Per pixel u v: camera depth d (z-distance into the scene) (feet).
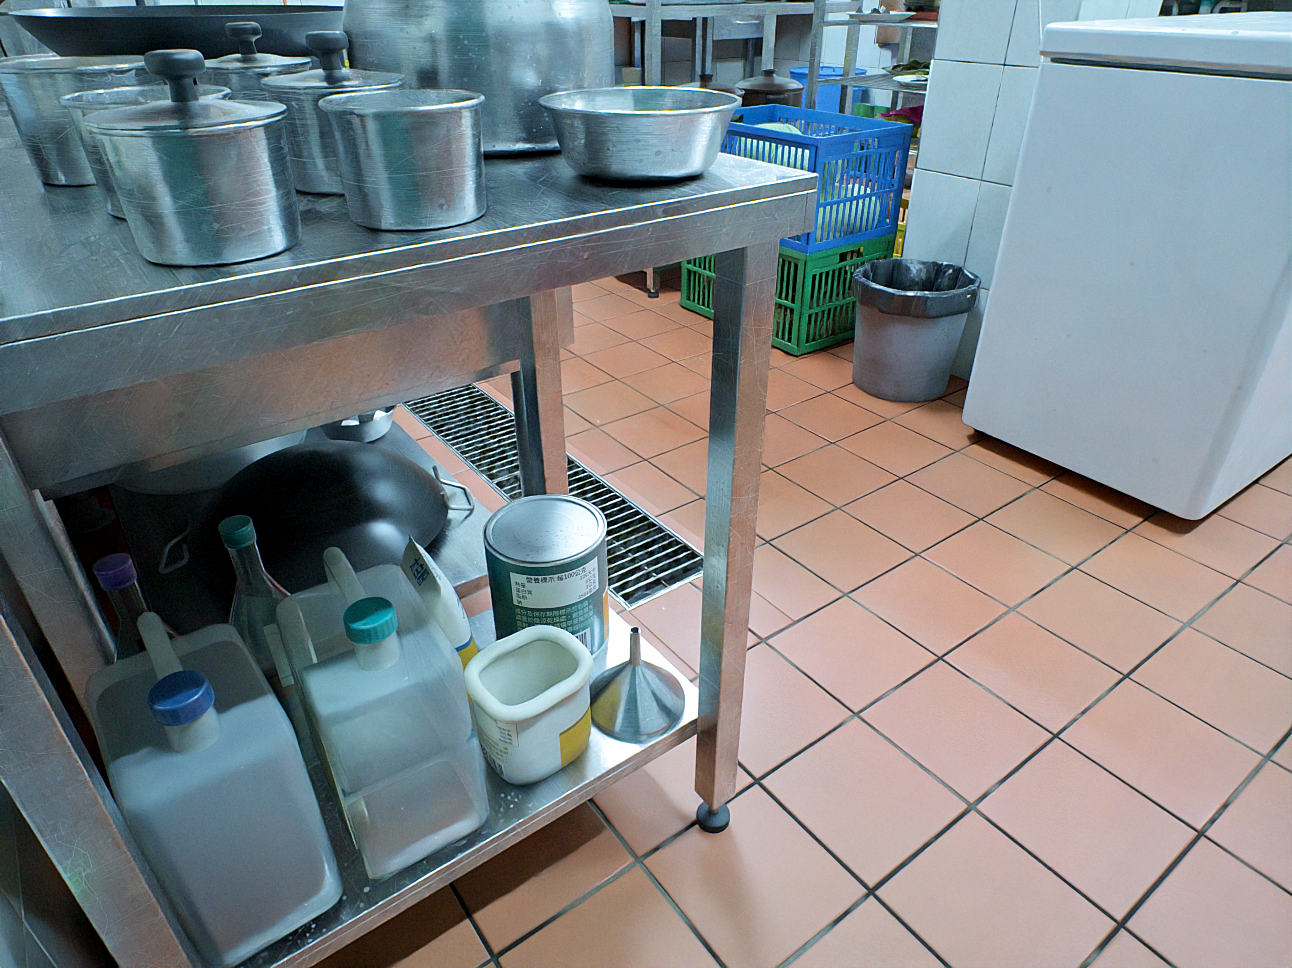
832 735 3.905
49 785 1.641
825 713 4.021
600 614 3.453
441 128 1.567
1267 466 5.642
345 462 4.182
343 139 1.578
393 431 5.340
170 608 3.845
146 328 1.356
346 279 1.519
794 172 2.138
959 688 4.161
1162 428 5.133
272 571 3.815
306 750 3.095
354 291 1.535
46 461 2.668
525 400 3.559
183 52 1.373
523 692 3.186
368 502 4.045
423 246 1.578
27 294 1.329
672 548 5.187
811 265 7.323
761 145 7.886
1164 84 4.539
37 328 1.267
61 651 2.729
